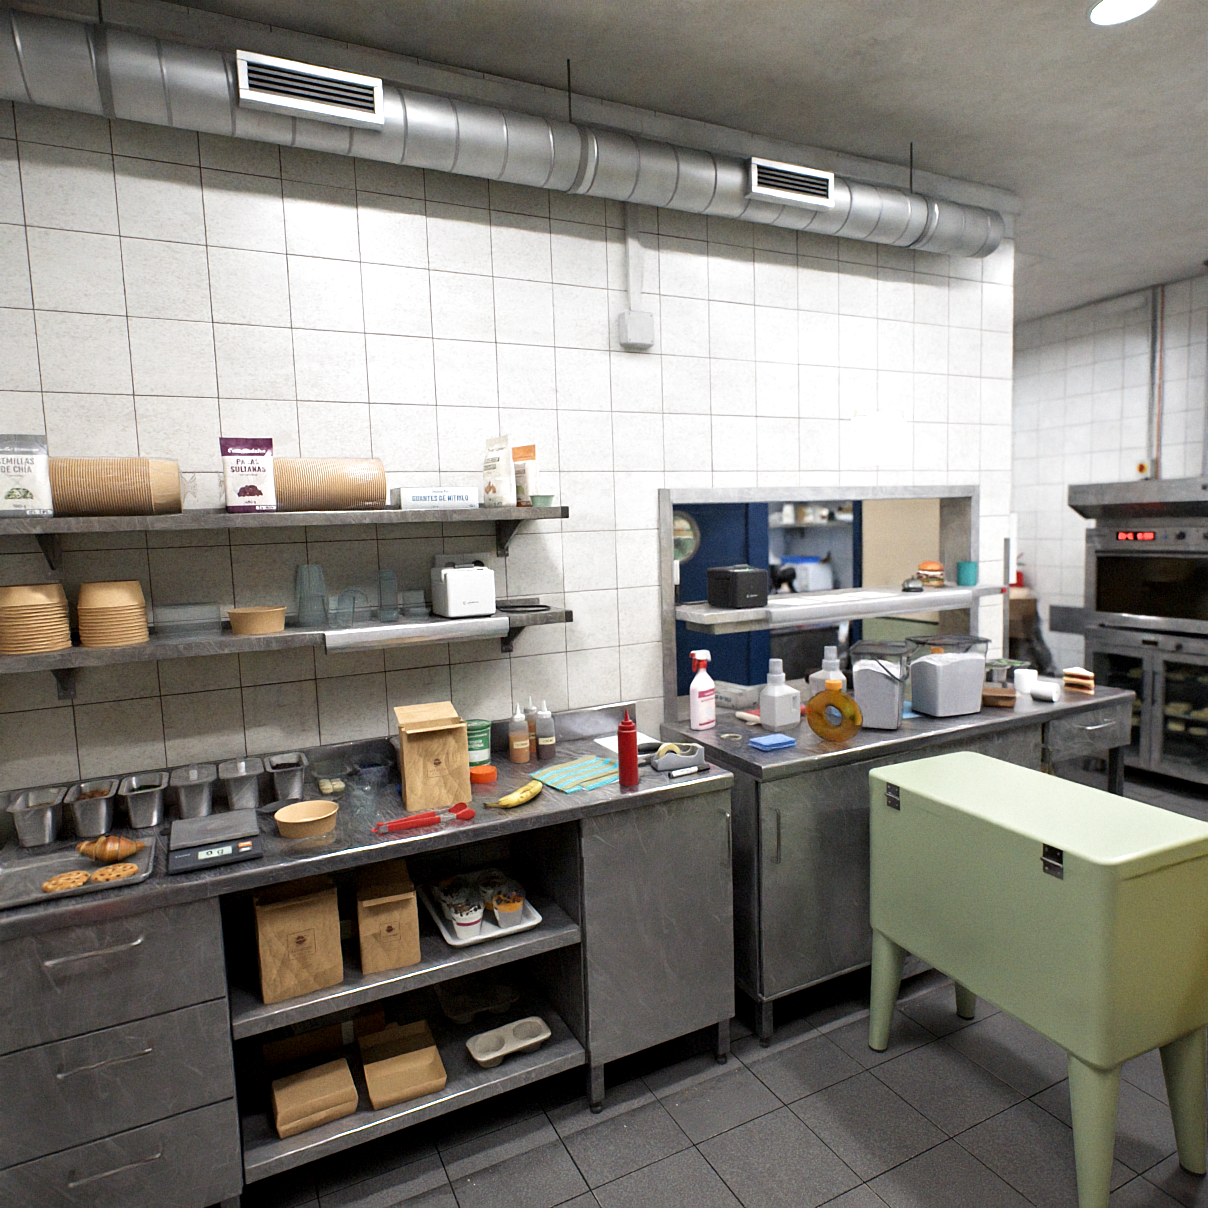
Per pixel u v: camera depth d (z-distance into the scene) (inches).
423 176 94.25
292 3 82.77
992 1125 84.45
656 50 93.17
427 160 87.35
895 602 120.28
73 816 77.35
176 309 84.12
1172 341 199.45
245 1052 88.05
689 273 110.93
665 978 89.67
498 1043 86.64
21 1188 63.75
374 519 84.25
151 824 80.10
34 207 78.21
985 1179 77.66
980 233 121.84
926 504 152.33
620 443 108.14
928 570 134.89
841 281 122.77
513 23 87.27
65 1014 64.22
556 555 105.20
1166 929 71.51
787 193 104.16
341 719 94.60
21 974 62.71
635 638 111.36
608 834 85.09
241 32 83.50
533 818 80.59
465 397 98.35
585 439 105.83
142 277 82.58
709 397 113.81
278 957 73.73
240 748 89.95
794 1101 88.91
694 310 111.71
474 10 84.86
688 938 90.66
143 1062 66.97
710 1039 99.91
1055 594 231.87
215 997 69.08
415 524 96.78
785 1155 81.39
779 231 117.05
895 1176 78.36
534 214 100.53
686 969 90.85
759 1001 97.35
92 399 81.45
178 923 67.38
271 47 84.82
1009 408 141.32
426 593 97.98
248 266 86.81
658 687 113.58
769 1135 84.09
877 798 92.65
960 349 134.97
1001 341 139.20
